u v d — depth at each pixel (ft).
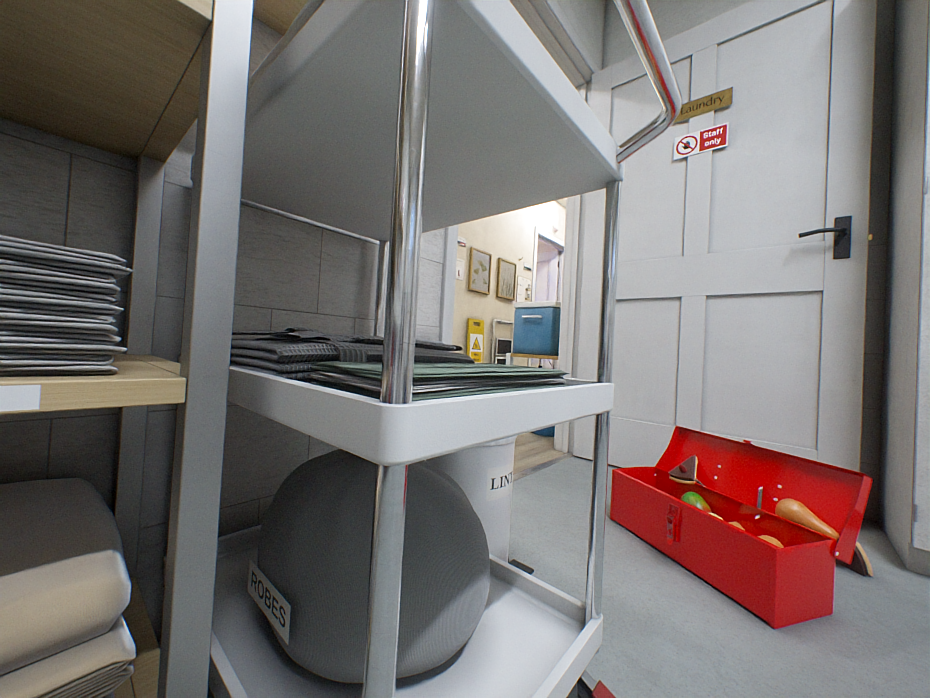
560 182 1.809
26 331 0.916
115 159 1.921
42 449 1.761
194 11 1.035
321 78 1.180
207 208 1.067
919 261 3.236
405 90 0.803
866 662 2.206
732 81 5.064
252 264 2.428
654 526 3.393
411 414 0.797
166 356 2.104
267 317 2.508
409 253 0.797
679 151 5.406
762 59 4.857
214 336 1.089
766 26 4.847
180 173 2.127
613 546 3.387
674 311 5.392
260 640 1.612
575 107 1.353
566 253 6.686
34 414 1.739
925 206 3.185
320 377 1.269
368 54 1.071
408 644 1.368
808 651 2.267
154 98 1.432
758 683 2.020
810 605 2.538
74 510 1.360
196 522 1.069
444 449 0.879
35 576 0.987
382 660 0.778
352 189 2.029
